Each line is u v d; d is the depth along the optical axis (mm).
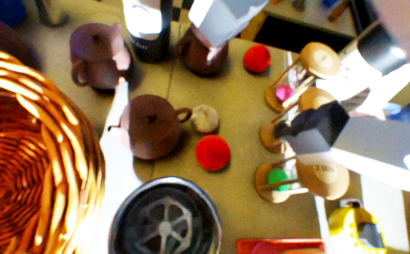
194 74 412
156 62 401
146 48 358
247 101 418
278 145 384
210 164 312
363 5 1481
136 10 292
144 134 263
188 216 271
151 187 233
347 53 333
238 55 458
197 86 403
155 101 283
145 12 292
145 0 276
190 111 299
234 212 331
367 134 64
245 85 431
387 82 397
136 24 316
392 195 415
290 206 357
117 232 209
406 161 53
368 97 422
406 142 57
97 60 288
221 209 328
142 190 215
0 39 278
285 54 494
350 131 67
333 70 317
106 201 295
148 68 392
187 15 1733
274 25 1293
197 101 391
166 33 347
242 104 412
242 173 359
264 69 429
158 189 276
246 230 325
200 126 337
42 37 365
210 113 336
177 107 376
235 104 408
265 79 450
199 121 335
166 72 398
